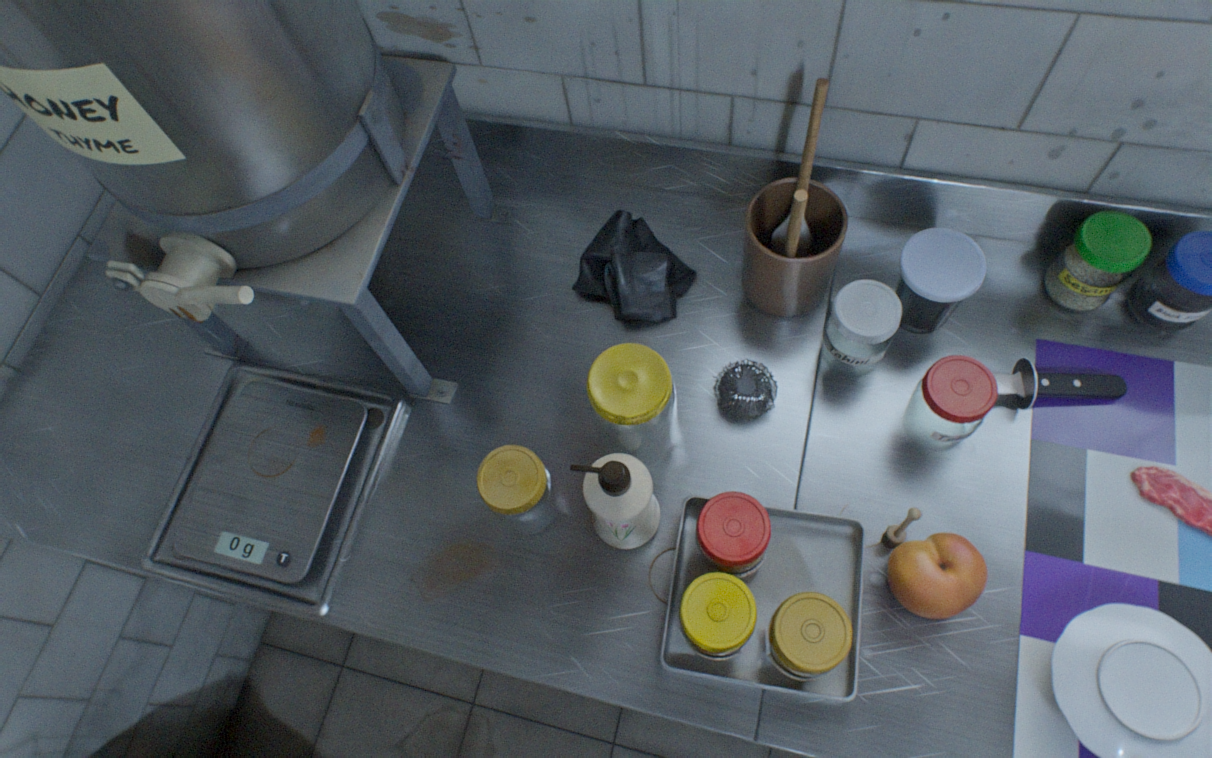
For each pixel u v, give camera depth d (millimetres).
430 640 865
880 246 1001
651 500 847
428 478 941
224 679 1661
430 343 1013
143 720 1441
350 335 1030
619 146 1013
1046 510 851
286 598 885
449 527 914
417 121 834
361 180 755
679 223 1046
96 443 1006
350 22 687
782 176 986
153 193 669
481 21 897
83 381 1045
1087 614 764
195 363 1038
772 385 909
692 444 923
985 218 962
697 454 918
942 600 762
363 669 1721
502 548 898
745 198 1044
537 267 1042
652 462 920
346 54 680
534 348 995
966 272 856
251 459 949
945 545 782
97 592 1278
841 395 928
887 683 802
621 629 850
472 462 943
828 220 920
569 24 870
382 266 1068
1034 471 869
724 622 738
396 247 1078
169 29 540
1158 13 694
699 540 777
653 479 912
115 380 1041
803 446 909
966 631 813
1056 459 872
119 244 810
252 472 943
